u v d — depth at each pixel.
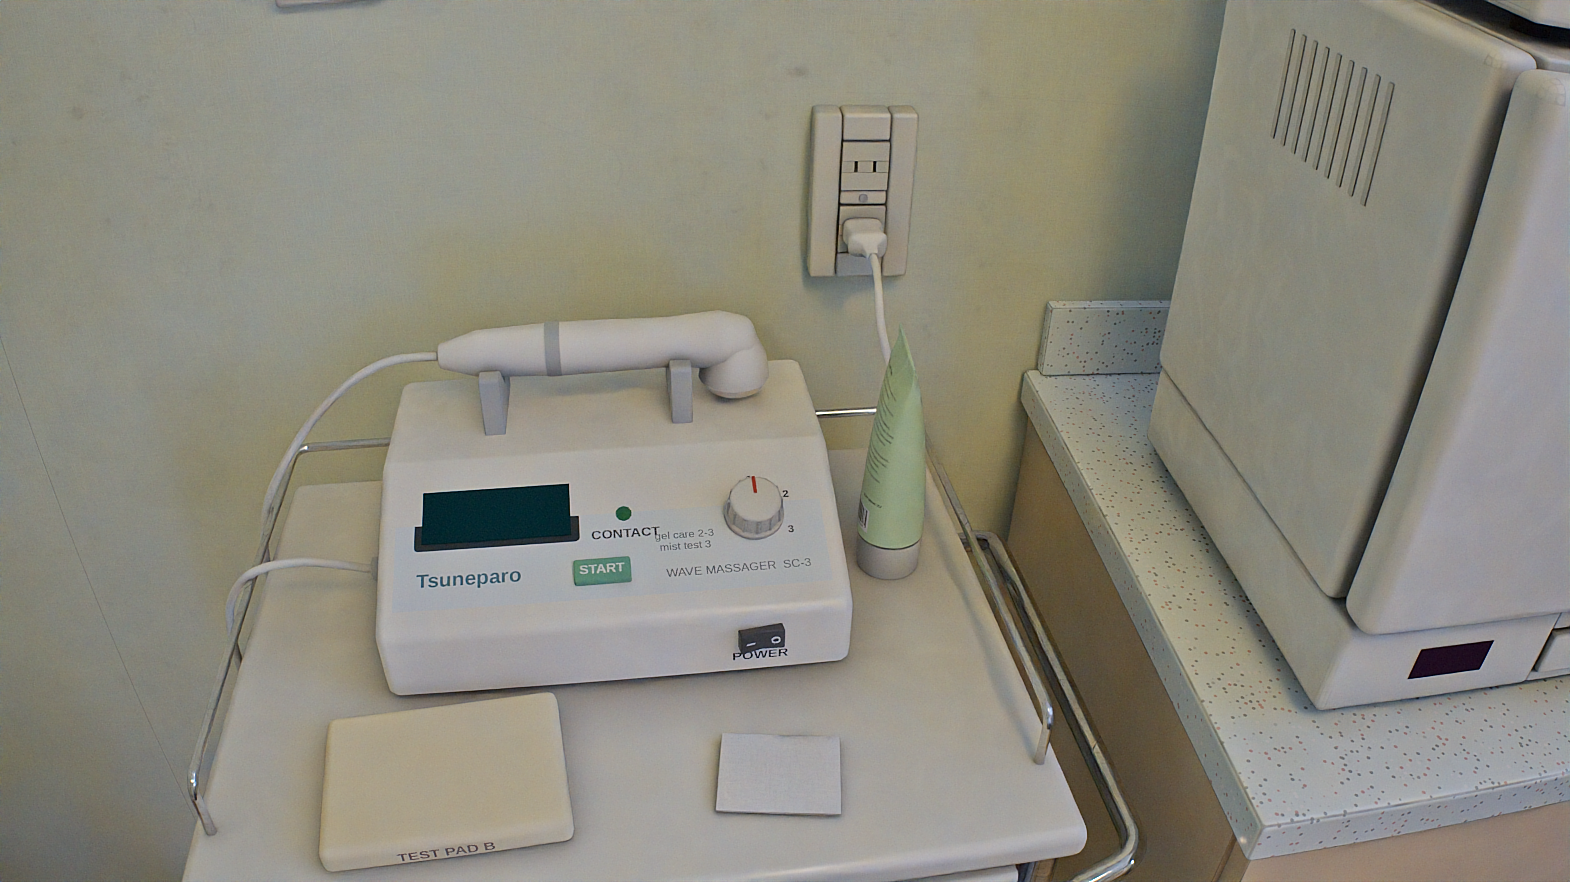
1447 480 0.470
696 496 0.622
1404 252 0.472
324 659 0.613
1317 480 0.557
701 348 0.646
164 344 0.797
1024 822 0.537
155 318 0.784
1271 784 0.543
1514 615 0.529
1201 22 0.748
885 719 0.593
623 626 0.581
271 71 0.698
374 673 0.606
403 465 0.614
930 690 0.611
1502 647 0.559
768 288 0.830
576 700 0.597
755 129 0.762
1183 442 0.723
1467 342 0.436
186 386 0.819
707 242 0.805
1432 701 0.589
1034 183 0.805
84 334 0.783
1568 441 0.466
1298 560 0.585
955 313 0.858
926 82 0.756
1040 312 0.865
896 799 0.548
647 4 0.707
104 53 0.673
